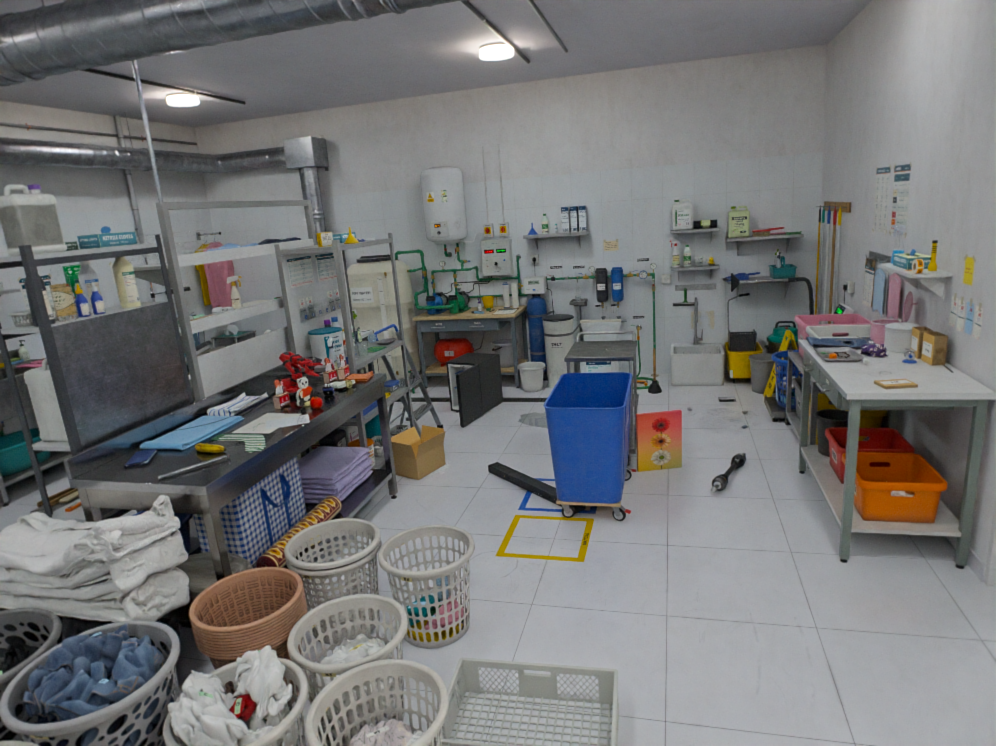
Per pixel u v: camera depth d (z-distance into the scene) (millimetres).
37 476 2836
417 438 4775
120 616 2269
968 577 2892
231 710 1934
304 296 4367
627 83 6061
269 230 7421
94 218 6017
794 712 2228
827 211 5679
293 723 1900
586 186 6399
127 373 3001
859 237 4723
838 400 3128
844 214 5123
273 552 3039
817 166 5834
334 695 1980
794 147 5848
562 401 4083
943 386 2846
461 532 2878
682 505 3810
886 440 3659
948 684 2287
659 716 2264
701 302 6415
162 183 6853
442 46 4707
